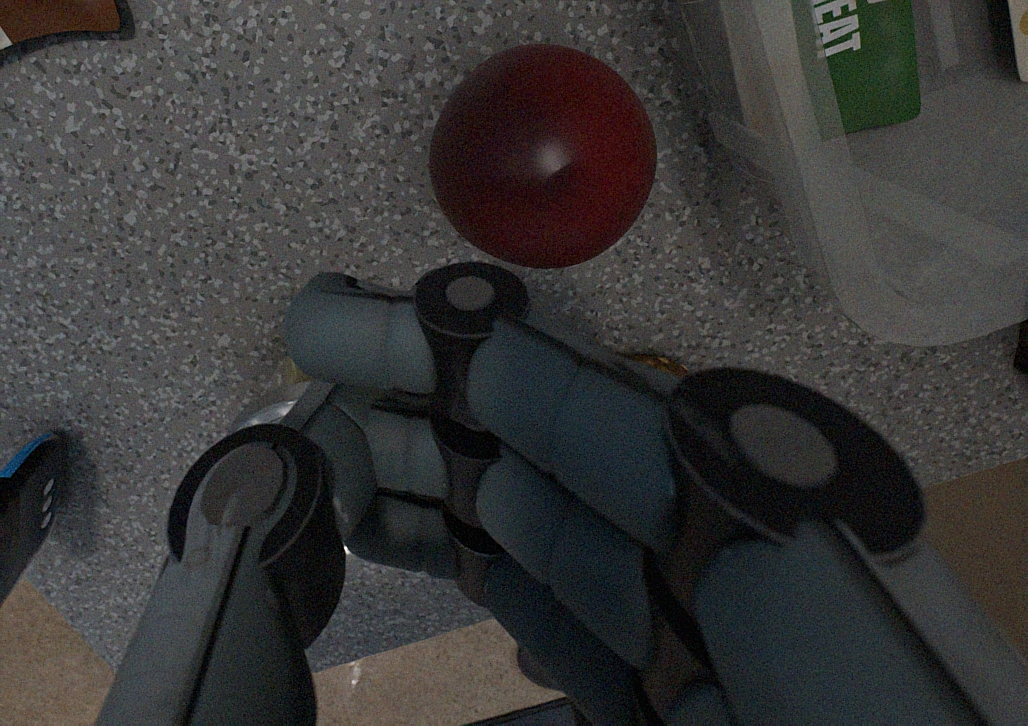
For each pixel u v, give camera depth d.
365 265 0.195
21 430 0.222
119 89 0.176
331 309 0.057
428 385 0.054
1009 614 0.536
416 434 0.062
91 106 0.178
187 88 0.175
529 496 0.053
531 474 0.054
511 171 0.116
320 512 0.053
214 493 0.053
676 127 0.177
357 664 1.640
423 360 0.052
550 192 0.112
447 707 1.701
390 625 0.257
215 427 0.220
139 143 0.182
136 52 0.172
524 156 0.114
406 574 0.245
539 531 0.051
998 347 0.203
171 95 0.176
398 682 1.665
